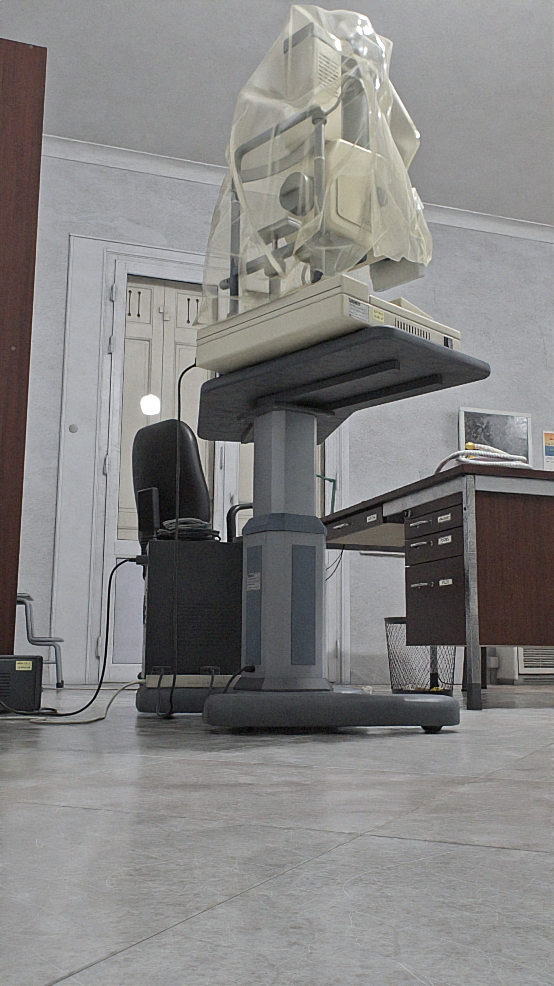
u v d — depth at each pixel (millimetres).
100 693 3793
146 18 4287
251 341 2008
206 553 2448
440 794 1062
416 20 4284
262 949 496
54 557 4960
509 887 635
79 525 5029
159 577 2415
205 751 1517
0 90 2843
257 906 581
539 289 6280
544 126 5126
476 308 6092
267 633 2146
